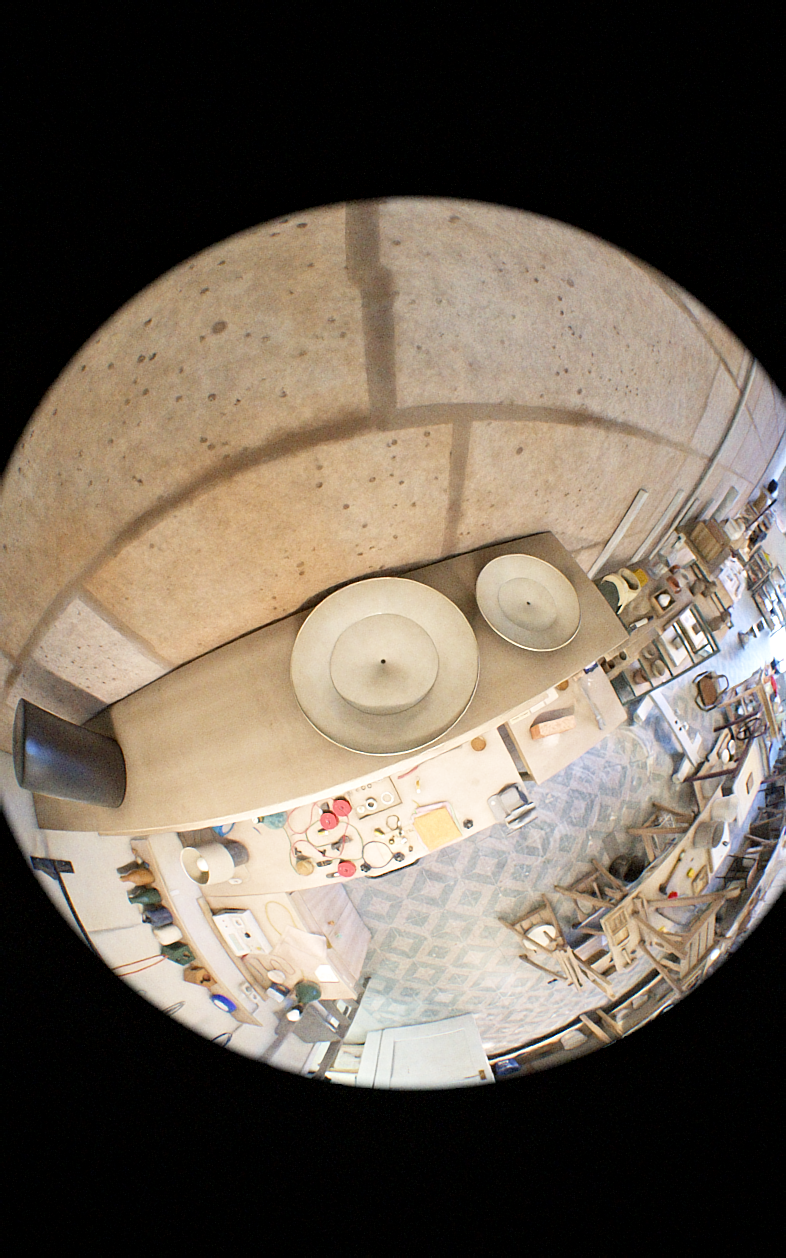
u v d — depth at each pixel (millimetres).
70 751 160
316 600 417
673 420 270
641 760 1928
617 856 1552
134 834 466
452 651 366
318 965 679
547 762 1276
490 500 376
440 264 70
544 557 460
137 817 247
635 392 219
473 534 432
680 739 1786
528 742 1326
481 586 407
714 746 1856
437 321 131
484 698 355
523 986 978
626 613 747
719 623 1013
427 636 386
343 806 1110
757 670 1511
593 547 649
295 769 314
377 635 387
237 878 886
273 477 226
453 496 346
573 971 662
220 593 310
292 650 357
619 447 334
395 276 80
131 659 293
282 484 237
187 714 336
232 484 209
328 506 286
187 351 73
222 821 554
